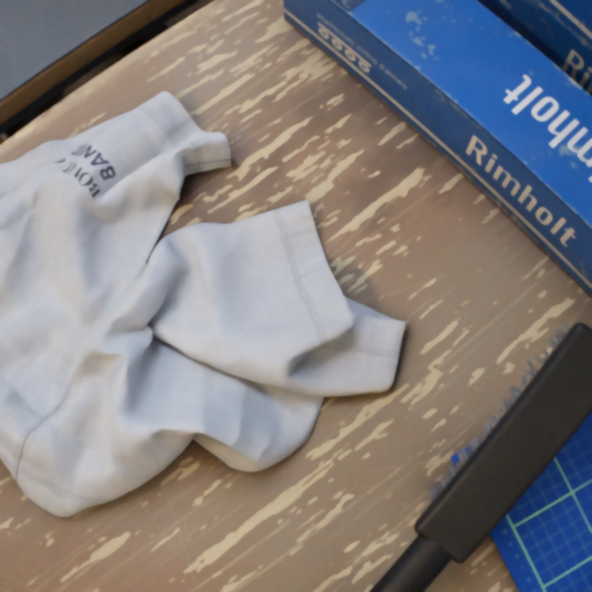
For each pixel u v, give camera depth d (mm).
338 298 485
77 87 1181
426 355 504
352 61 549
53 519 478
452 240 527
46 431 465
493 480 403
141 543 472
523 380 454
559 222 476
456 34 492
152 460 457
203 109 564
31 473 466
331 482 481
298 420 488
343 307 483
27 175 549
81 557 470
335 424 492
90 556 470
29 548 472
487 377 498
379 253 526
